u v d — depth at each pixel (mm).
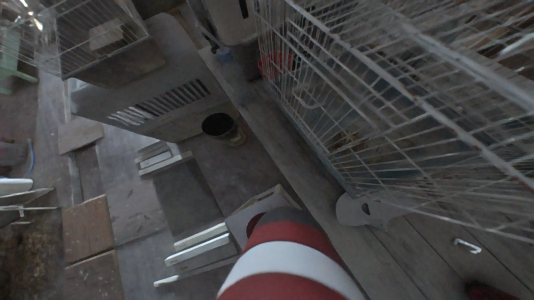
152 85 695
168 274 1042
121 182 1356
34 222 1386
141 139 1471
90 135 1605
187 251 1014
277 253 80
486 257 241
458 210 266
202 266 1018
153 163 1333
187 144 1352
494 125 68
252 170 1164
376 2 104
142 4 761
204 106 960
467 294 233
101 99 676
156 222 1171
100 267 1134
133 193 1291
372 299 250
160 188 1256
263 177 1131
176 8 819
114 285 1074
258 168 1160
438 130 266
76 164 1585
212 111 1047
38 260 1260
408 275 252
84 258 1230
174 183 1252
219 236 1058
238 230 493
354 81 367
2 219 1203
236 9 248
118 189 1332
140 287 1049
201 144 1325
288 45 148
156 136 1113
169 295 1000
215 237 1061
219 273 986
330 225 294
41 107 1958
